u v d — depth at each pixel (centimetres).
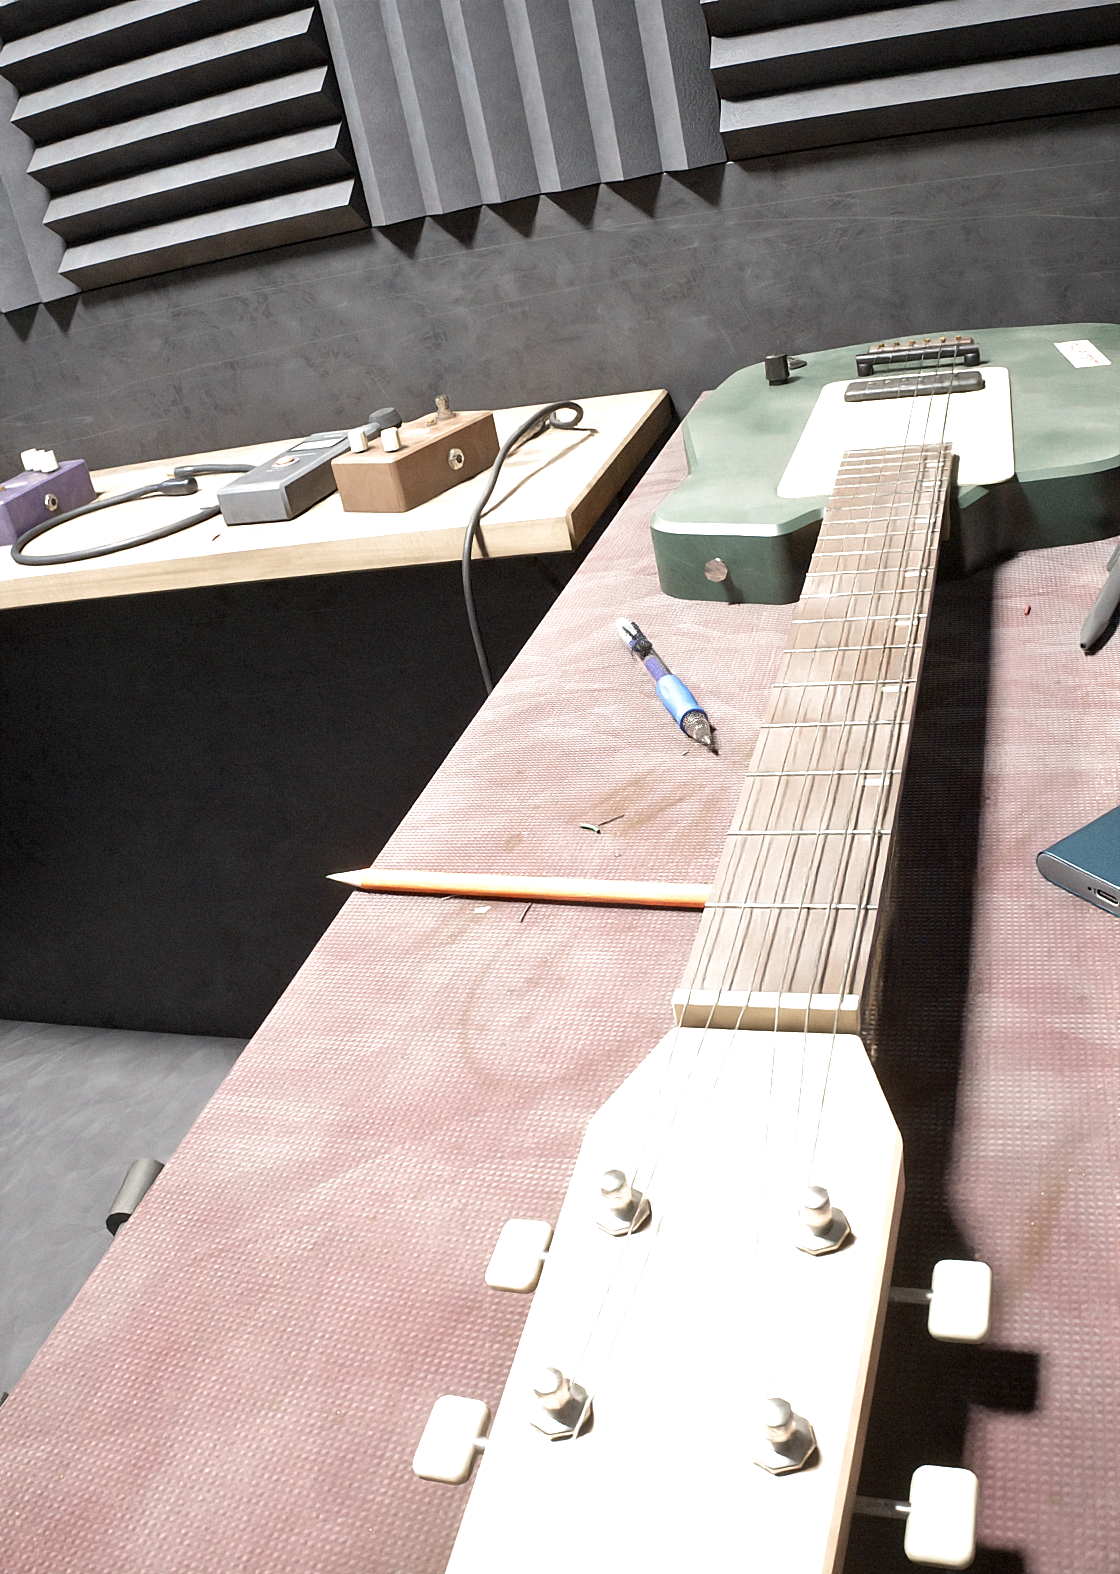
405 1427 26.8
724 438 75.6
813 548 61.5
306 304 116.2
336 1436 26.8
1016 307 98.8
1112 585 54.5
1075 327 85.1
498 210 106.8
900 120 92.9
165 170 112.1
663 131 98.9
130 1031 179.9
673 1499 20.2
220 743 146.9
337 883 152.9
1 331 126.9
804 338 105.2
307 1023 40.4
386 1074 37.4
